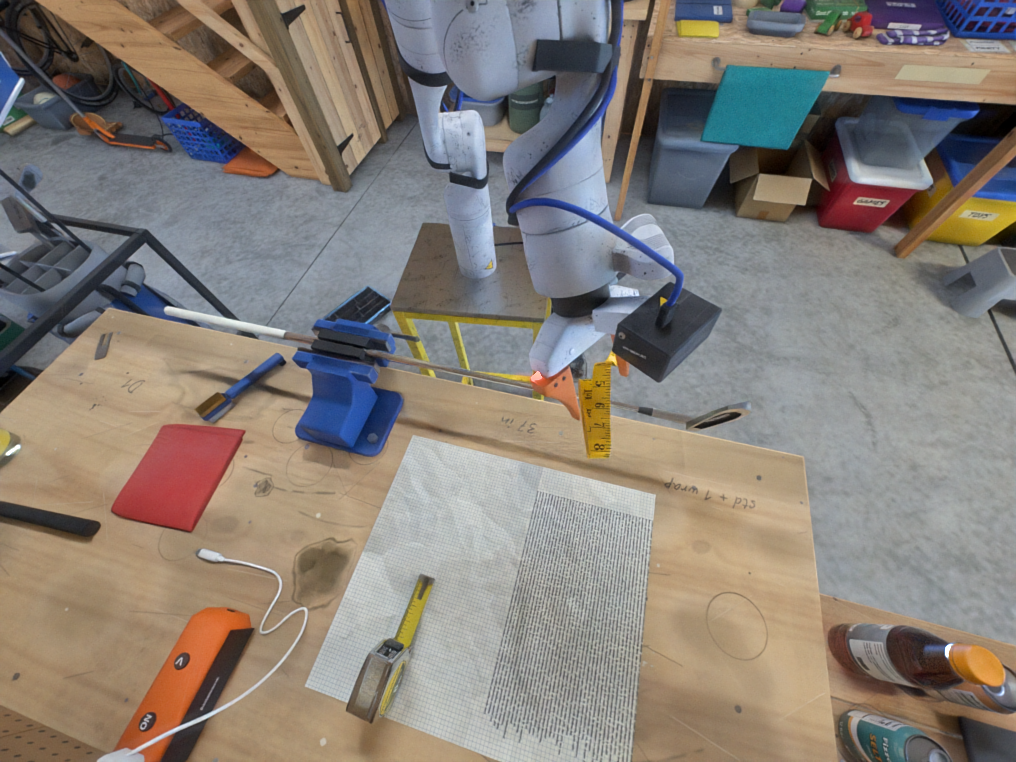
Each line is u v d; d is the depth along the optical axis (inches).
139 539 24.02
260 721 19.29
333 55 87.88
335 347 24.46
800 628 20.34
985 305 71.04
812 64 62.44
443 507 24.20
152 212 100.63
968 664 17.26
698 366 70.21
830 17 60.77
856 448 61.33
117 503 24.90
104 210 101.93
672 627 20.59
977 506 56.24
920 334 71.79
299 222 96.06
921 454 60.43
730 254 84.36
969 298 72.22
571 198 10.15
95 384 30.13
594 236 10.91
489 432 26.73
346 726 19.06
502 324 34.71
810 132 97.74
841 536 54.95
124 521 24.62
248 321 80.12
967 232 80.33
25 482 26.24
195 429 27.40
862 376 67.82
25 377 40.19
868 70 61.36
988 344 70.10
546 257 11.31
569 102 9.33
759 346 71.88
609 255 11.48
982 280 70.84
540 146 9.56
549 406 27.56
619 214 89.88
